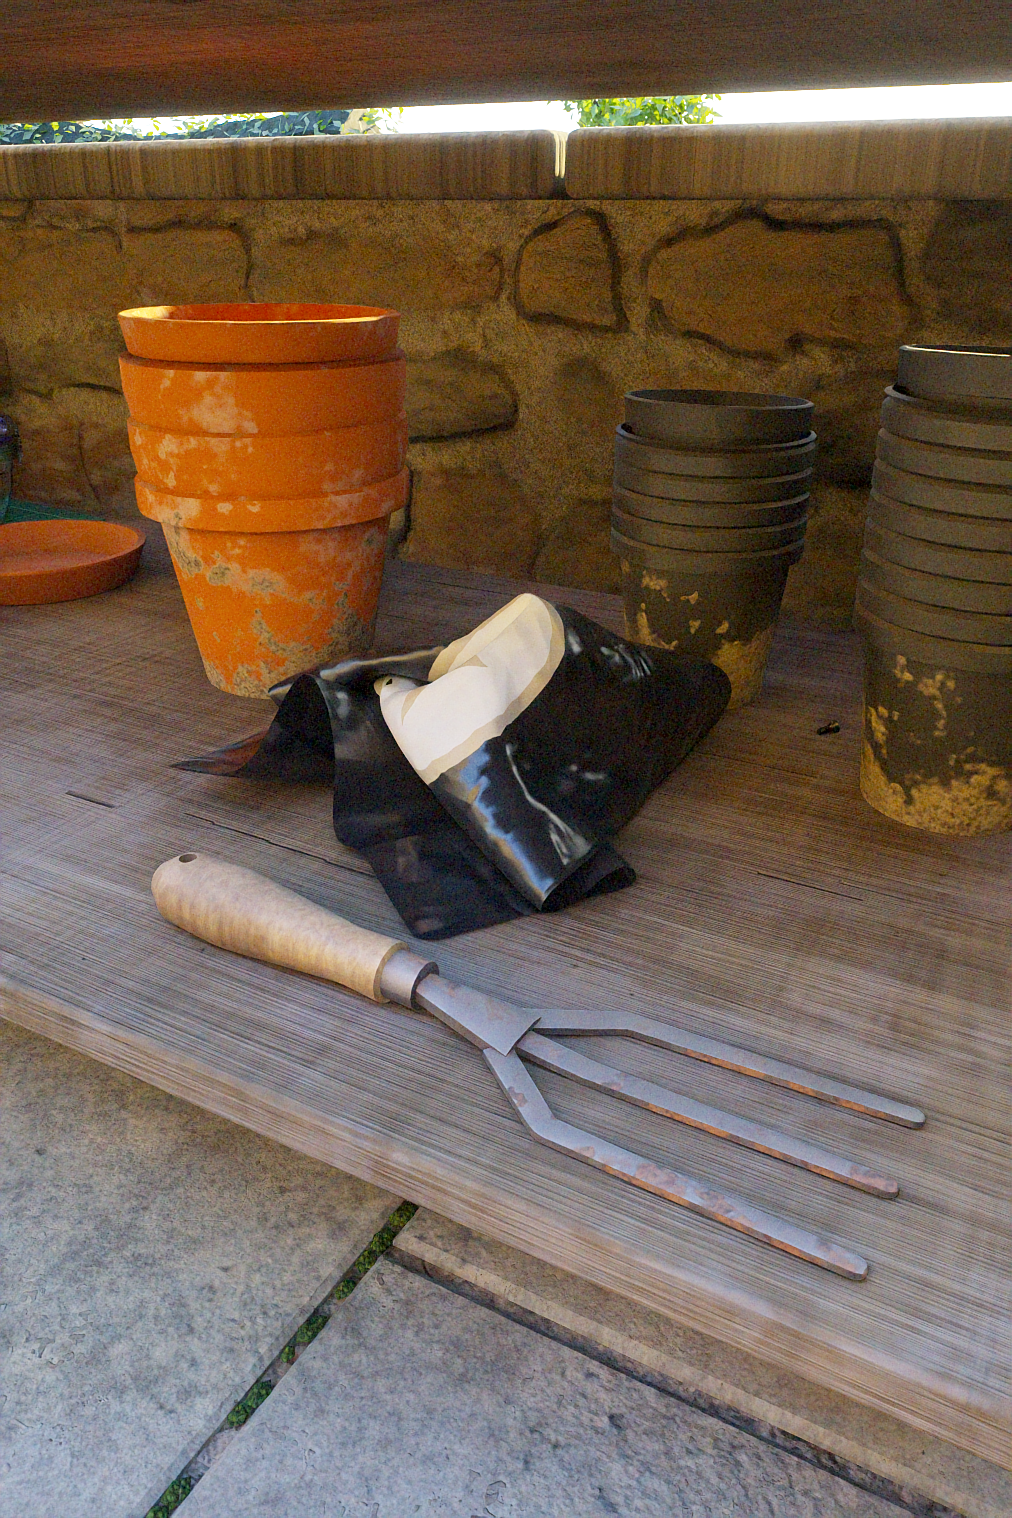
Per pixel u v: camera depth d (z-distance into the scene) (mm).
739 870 500
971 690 494
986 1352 287
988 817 525
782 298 786
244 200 982
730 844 521
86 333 1116
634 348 867
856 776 586
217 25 490
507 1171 340
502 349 920
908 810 536
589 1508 430
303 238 966
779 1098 370
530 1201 330
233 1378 477
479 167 838
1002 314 737
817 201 769
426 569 927
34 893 478
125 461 1156
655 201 822
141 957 437
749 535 606
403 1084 374
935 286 748
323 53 570
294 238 970
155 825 532
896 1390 286
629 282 844
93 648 750
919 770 523
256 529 603
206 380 573
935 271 744
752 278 792
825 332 787
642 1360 491
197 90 740
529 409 925
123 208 1039
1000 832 531
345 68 626
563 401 907
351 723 524
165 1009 409
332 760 549
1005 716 497
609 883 486
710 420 586
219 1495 433
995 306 736
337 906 471
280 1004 412
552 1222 325
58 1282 519
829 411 802
